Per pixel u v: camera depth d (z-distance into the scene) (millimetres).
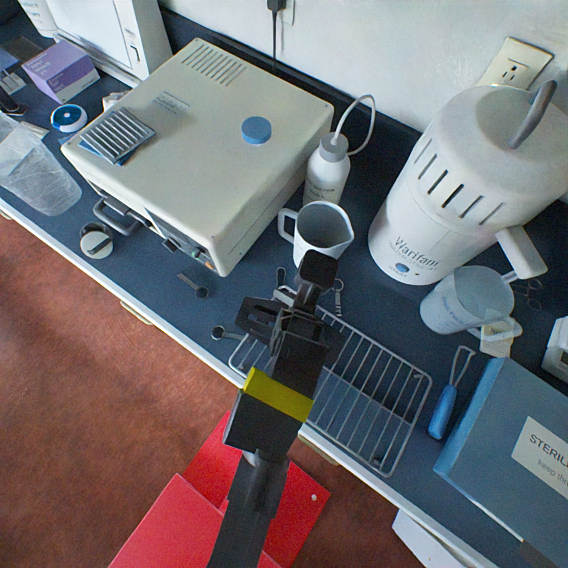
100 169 588
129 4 714
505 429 541
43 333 1474
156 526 562
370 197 782
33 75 825
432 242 526
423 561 974
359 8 547
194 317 656
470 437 535
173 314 657
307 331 348
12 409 1350
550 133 396
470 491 506
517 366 582
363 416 594
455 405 606
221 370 618
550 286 705
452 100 440
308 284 385
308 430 582
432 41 523
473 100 421
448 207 448
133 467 1283
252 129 608
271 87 682
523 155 382
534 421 547
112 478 1266
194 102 658
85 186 771
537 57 458
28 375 1403
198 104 657
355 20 566
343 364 629
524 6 429
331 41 621
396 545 1210
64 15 864
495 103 414
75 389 1387
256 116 621
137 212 672
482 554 520
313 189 665
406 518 1177
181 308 663
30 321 1494
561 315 680
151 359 1444
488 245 516
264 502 267
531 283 707
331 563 1184
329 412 595
